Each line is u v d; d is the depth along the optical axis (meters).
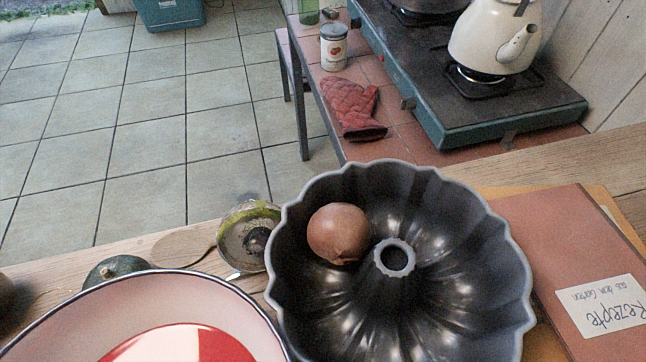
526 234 0.406
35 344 0.289
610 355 0.324
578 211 0.425
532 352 0.337
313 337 0.361
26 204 1.577
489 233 0.372
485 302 0.368
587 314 0.347
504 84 0.771
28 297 0.405
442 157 0.737
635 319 0.344
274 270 0.327
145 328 0.342
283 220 0.357
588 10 0.730
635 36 0.652
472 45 0.696
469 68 0.727
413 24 0.916
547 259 0.385
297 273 0.402
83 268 0.427
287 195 1.592
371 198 0.445
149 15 2.432
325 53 0.906
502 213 0.425
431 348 0.361
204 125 1.900
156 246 0.437
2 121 1.942
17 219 1.525
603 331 0.337
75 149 1.795
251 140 1.822
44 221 1.517
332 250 0.356
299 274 0.404
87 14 2.753
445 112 0.713
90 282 0.365
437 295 0.395
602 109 0.746
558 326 0.340
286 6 2.447
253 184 1.635
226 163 1.722
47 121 1.942
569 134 0.777
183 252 0.435
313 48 1.017
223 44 2.437
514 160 0.532
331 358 0.344
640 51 0.650
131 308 0.330
